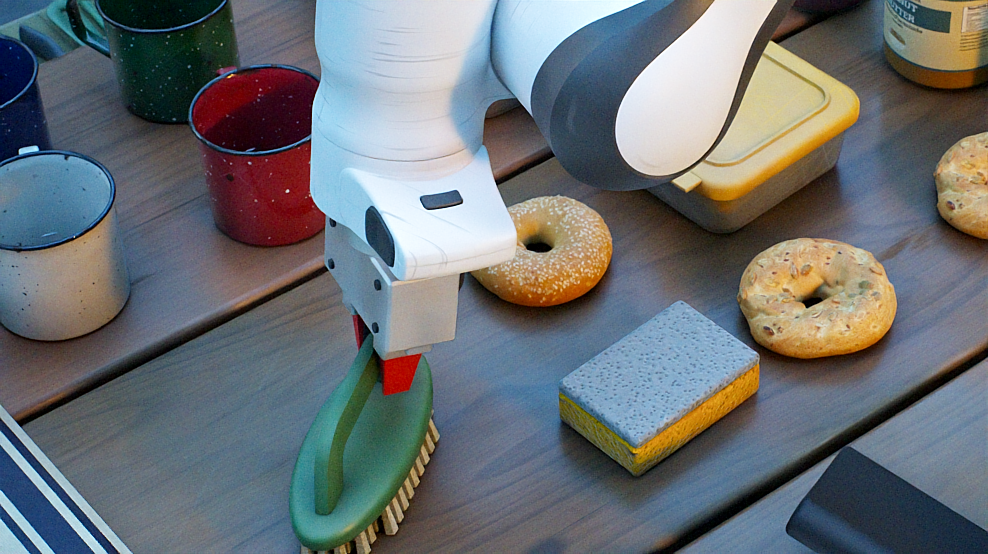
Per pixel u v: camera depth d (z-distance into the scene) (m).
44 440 1.284
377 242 1.134
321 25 1.114
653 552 1.223
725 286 1.373
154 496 1.251
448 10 1.093
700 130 1.091
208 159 1.369
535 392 1.308
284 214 1.384
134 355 1.336
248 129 1.436
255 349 1.336
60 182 1.363
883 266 1.385
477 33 1.115
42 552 1.220
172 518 1.239
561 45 1.083
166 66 1.459
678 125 1.081
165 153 1.471
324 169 1.152
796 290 1.344
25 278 1.305
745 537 1.225
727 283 1.375
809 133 1.396
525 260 1.351
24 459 1.271
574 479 1.258
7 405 1.304
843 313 1.311
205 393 1.310
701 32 1.074
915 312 1.354
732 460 1.267
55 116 1.501
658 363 1.279
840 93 1.425
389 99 1.114
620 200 1.433
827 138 1.407
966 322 1.348
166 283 1.379
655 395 1.261
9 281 1.310
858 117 1.492
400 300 1.174
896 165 1.455
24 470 1.265
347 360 1.329
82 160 1.347
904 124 1.486
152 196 1.440
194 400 1.306
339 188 1.145
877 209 1.424
